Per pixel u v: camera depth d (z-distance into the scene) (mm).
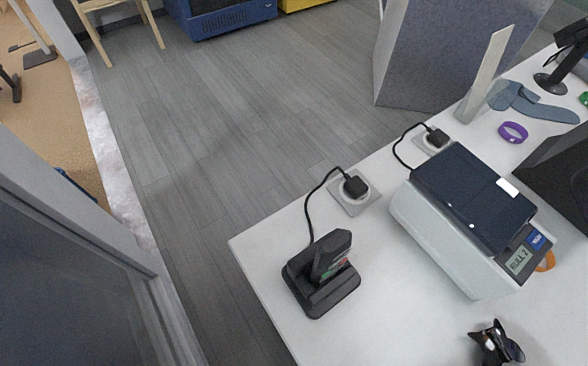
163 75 2165
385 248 485
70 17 2270
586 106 738
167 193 1553
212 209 1506
